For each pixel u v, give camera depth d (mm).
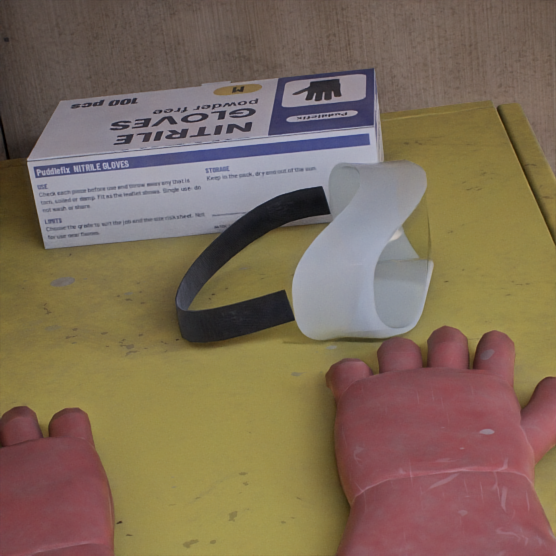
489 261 989
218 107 1121
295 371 889
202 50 1344
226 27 1335
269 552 731
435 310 936
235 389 879
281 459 804
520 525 677
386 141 1210
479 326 910
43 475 752
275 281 1003
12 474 754
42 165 1073
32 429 806
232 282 1010
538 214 1046
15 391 911
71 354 945
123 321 978
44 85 1356
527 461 723
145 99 1160
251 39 1340
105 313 992
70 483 742
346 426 765
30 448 778
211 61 1348
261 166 1064
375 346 904
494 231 1030
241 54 1346
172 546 745
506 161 1140
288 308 885
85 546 702
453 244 1020
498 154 1155
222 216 1081
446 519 682
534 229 1025
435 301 947
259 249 1053
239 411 856
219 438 832
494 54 1347
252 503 770
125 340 953
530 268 972
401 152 1185
